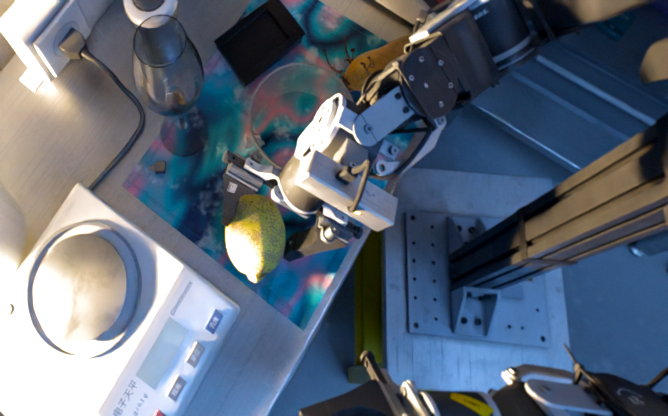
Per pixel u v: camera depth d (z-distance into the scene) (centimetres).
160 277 67.5
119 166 78.8
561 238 64.8
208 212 75.5
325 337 146.3
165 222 75.7
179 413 65.0
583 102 140.0
